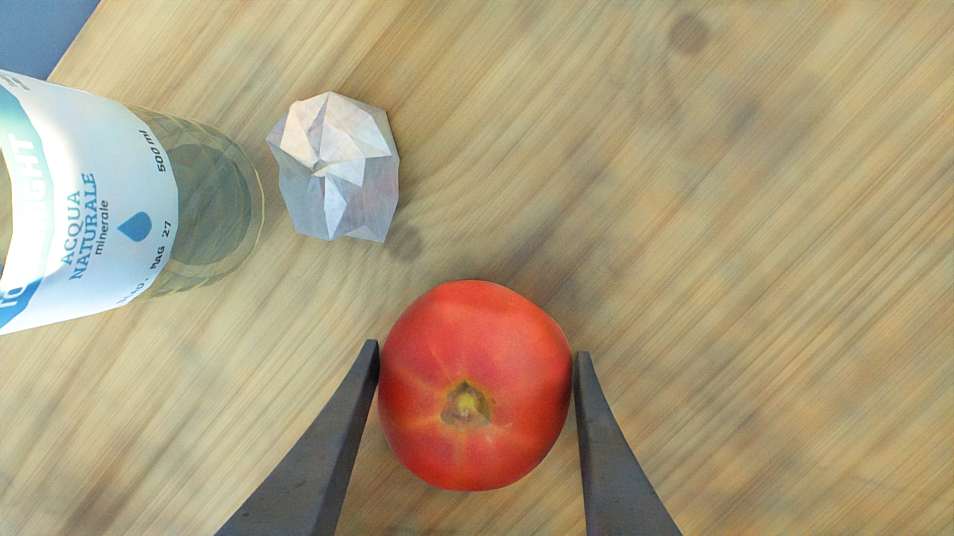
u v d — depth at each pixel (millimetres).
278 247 233
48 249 130
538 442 178
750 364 215
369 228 208
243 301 237
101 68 235
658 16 208
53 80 238
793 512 218
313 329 234
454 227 224
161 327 242
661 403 221
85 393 249
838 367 212
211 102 231
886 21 199
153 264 170
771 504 219
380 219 210
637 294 218
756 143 208
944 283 205
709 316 216
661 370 219
